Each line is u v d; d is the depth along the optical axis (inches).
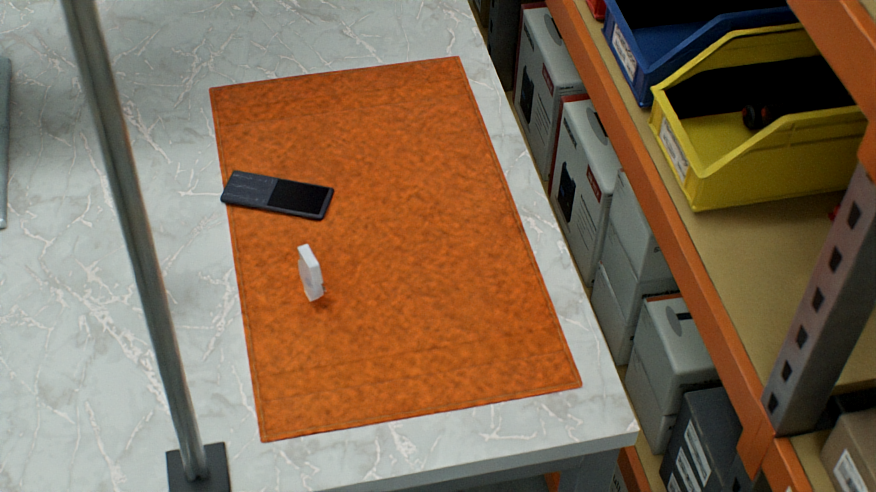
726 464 50.68
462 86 61.58
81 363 49.40
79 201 55.71
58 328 50.62
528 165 57.90
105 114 31.12
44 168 57.15
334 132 59.03
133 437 47.02
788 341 39.23
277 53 63.35
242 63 62.74
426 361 49.64
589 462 49.63
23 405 47.93
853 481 38.54
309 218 54.85
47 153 57.86
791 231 48.15
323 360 49.57
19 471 45.87
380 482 46.22
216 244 54.03
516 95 75.65
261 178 56.29
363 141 58.63
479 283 52.57
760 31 49.10
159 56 63.02
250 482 45.75
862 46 31.81
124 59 62.80
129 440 46.92
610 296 61.96
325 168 57.29
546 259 53.79
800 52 50.45
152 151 58.08
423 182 56.77
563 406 48.40
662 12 55.92
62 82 61.46
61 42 63.68
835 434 39.38
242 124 59.31
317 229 54.58
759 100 52.19
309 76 61.90
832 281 35.63
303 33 64.55
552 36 69.08
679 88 50.52
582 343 50.60
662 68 51.23
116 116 31.03
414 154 58.07
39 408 47.85
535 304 51.82
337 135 58.89
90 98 30.39
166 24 64.88
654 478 58.22
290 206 55.09
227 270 53.00
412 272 52.93
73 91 60.99
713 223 48.37
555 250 54.17
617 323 61.50
